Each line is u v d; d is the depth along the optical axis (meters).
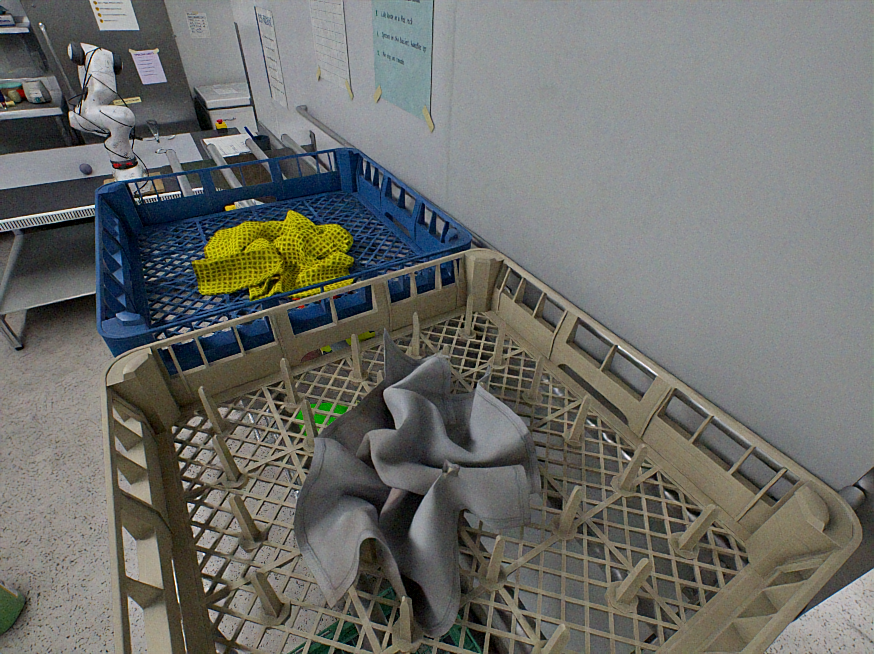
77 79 2.851
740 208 0.402
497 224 0.721
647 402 0.476
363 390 0.579
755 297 0.415
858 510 0.395
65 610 1.500
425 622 0.351
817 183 0.348
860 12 0.300
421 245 0.812
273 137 1.809
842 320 0.362
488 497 0.384
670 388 0.454
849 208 0.337
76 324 2.652
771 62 0.350
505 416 0.441
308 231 0.756
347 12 0.939
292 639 1.450
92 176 2.523
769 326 0.412
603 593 0.792
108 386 0.432
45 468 1.910
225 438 0.490
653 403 0.471
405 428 0.416
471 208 0.770
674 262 0.474
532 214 0.642
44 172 2.552
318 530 0.384
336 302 0.616
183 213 0.883
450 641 1.328
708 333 0.466
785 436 0.431
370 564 0.390
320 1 1.033
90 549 1.655
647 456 0.483
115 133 2.199
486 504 0.385
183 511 0.424
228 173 1.137
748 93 0.369
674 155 0.438
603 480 0.460
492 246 0.706
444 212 0.796
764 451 0.392
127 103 3.044
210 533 1.710
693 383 0.500
